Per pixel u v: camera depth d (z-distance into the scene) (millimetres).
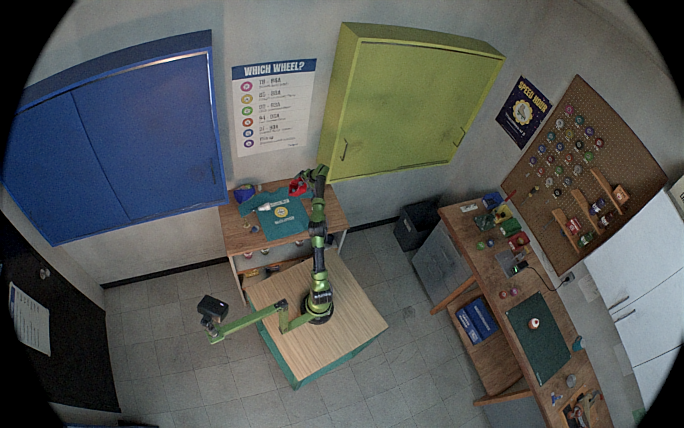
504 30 1569
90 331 1668
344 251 2929
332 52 1399
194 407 1860
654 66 911
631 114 1181
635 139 1189
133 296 2222
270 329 1486
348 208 2686
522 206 2201
